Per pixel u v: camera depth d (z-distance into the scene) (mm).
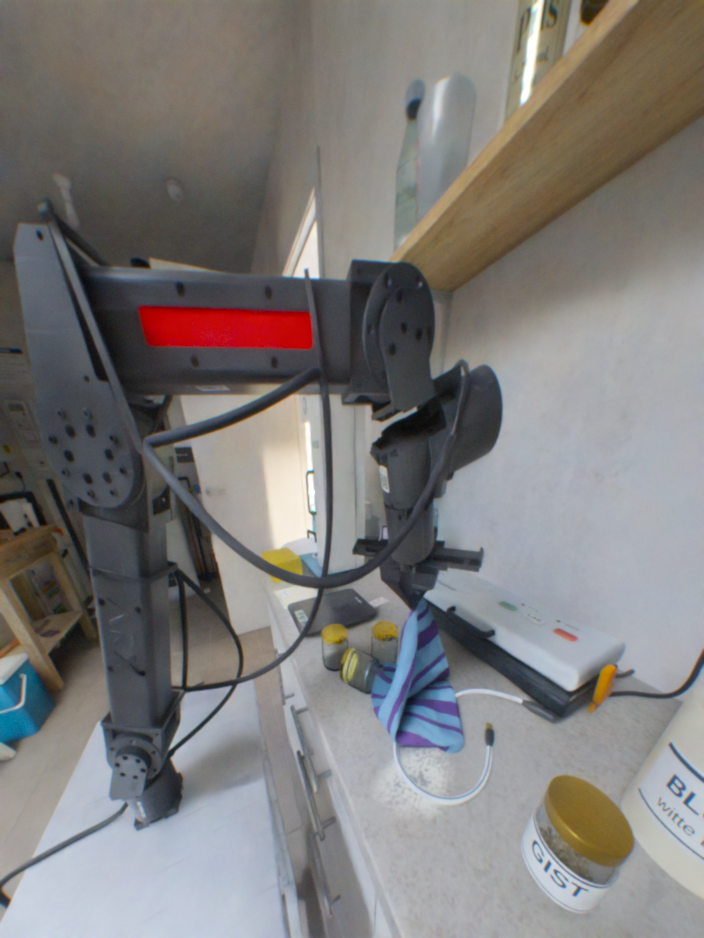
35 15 1044
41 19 1054
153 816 353
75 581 3136
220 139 1492
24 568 1921
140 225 2009
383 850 284
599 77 285
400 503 262
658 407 399
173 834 351
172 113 1369
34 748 1629
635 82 289
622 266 406
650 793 268
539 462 564
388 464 243
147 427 218
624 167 379
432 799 317
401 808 317
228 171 1662
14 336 2425
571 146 351
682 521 398
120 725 290
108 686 273
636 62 273
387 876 266
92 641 2609
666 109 313
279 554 965
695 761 231
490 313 601
